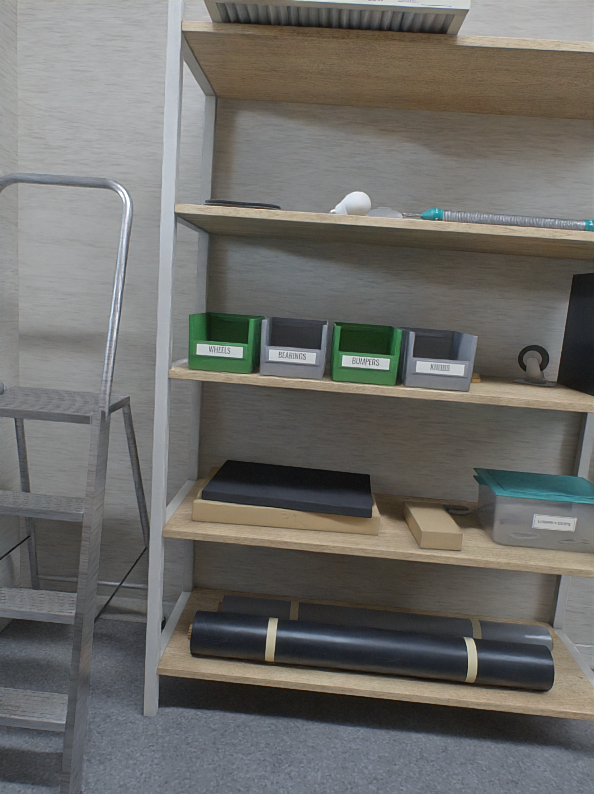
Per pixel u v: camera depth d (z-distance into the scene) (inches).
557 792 50.92
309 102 60.58
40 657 63.83
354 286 64.25
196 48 49.13
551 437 65.66
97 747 52.08
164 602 71.69
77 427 68.86
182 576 71.17
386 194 62.46
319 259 64.00
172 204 48.17
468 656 55.14
